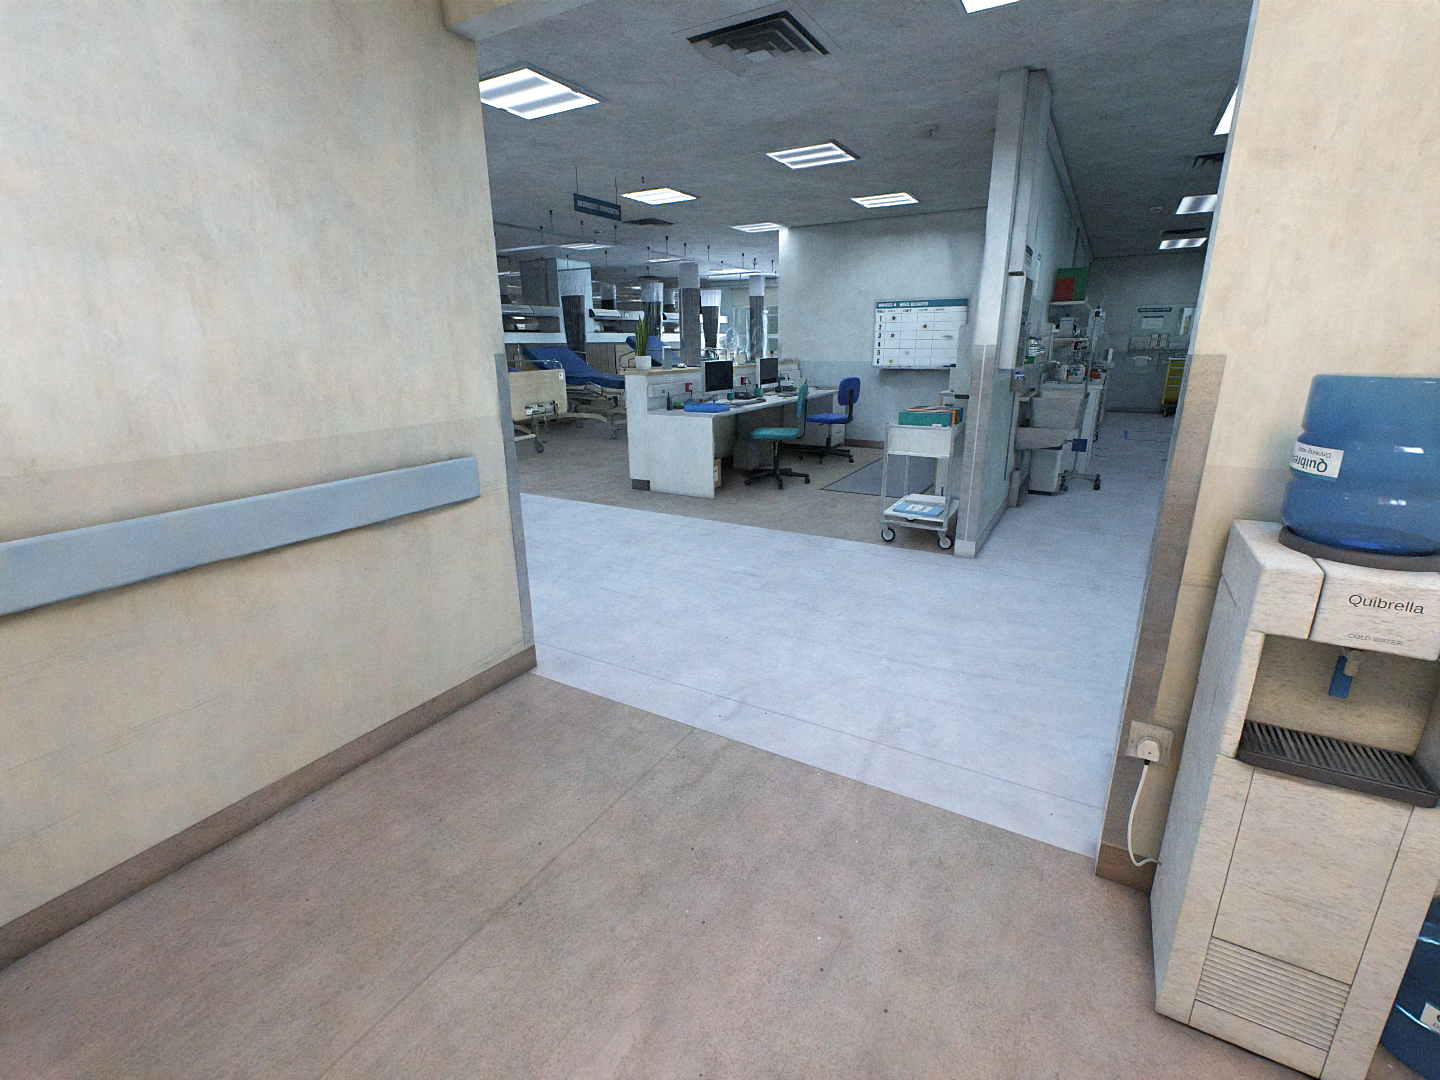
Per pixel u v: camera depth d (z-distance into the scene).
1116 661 2.798
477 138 2.223
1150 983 1.404
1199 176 5.812
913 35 2.784
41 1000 1.393
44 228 1.368
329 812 1.945
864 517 5.106
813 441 8.230
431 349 2.181
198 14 1.538
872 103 3.926
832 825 1.871
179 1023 1.343
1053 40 2.845
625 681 2.677
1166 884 1.419
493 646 2.591
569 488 6.234
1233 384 1.301
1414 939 1.081
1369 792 1.053
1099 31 2.766
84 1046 1.301
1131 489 5.944
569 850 1.789
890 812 1.920
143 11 1.455
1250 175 1.213
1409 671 1.092
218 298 1.648
